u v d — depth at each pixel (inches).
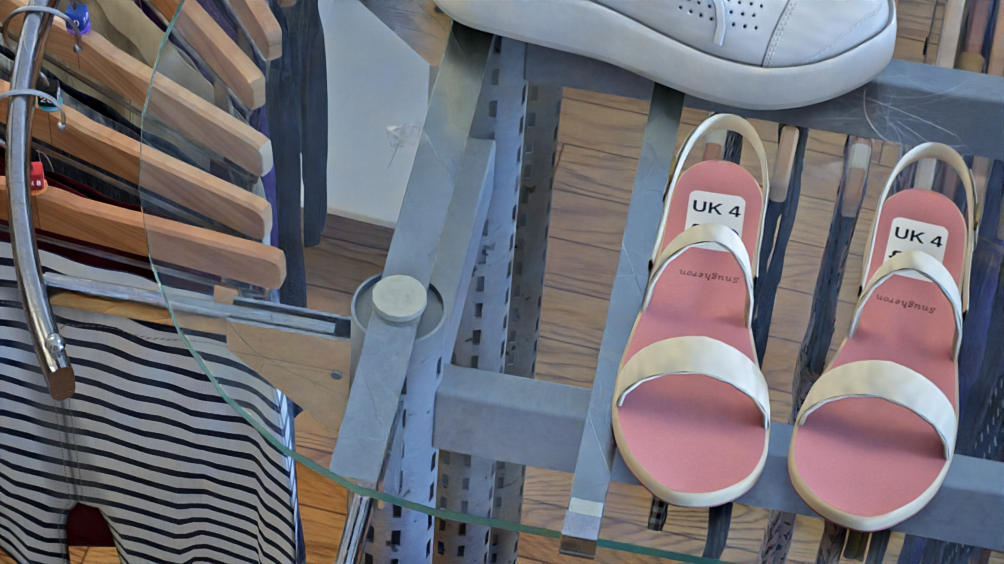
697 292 65.03
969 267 63.99
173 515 81.88
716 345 62.04
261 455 78.39
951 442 62.23
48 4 73.39
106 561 121.45
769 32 68.63
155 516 82.18
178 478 80.49
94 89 78.60
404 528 70.70
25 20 72.86
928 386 61.82
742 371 62.03
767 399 62.48
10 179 69.29
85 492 82.44
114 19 82.78
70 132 75.44
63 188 77.41
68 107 75.42
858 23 68.81
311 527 123.07
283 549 81.09
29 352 78.40
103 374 78.00
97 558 121.52
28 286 67.11
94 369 78.01
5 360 79.00
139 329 75.97
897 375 61.75
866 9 68.92
